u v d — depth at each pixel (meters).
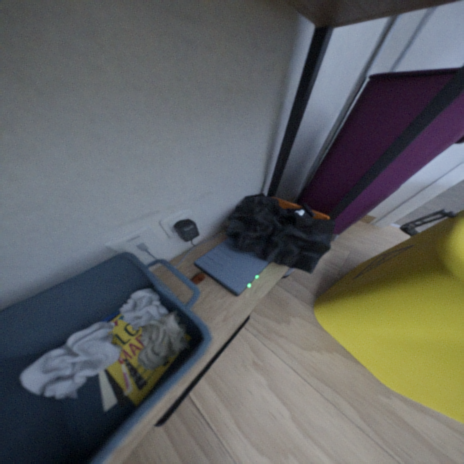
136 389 0.197
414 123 0.236
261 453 0.259
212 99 0.222
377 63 0.457
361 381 0.329
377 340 0.250
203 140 0.255
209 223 0.441
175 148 0.231
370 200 0.423
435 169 0.527
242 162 0.366
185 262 0.365
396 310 0.203
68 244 0.212
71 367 0.201
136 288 0.284
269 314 0.433
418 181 0.573
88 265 0.255
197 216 0.379
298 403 0.303
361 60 0.449
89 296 0.222
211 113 0.235
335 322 0.336
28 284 0.210
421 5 0.178
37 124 0.132
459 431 0.280
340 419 0.288
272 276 0.338
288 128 0.349
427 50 0.398
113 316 0.265
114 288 0.246
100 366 0.201
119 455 0.162
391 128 0.310
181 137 0.226
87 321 0.247
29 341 0.196
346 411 0.296
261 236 0.362
